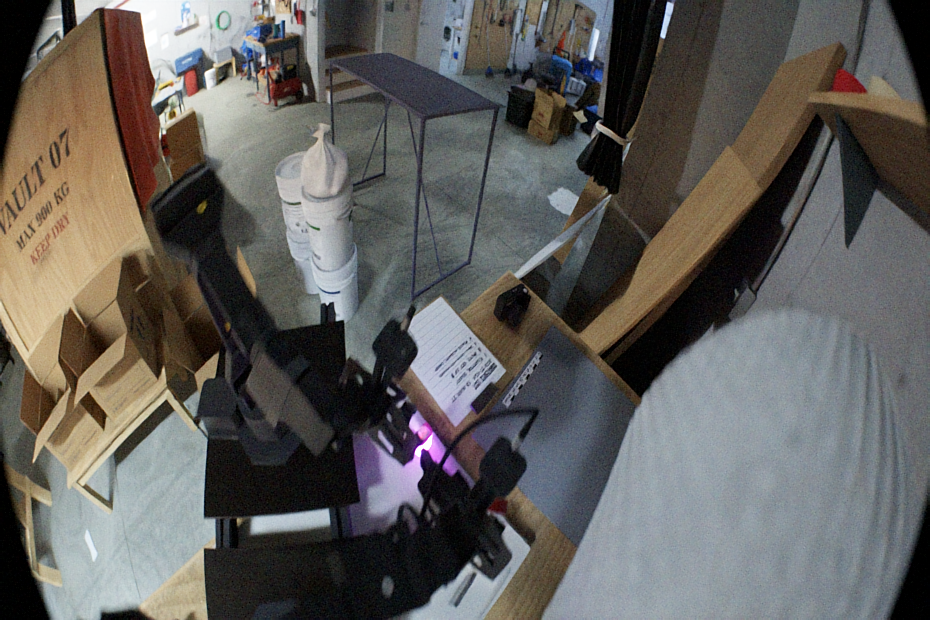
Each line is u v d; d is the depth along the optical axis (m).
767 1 0.585
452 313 0.919
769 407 0.082
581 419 0.790
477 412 0.741
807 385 0.069
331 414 0.292
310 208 1.325
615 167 1.540
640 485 0.128
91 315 0.600
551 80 5.109
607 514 0.147
